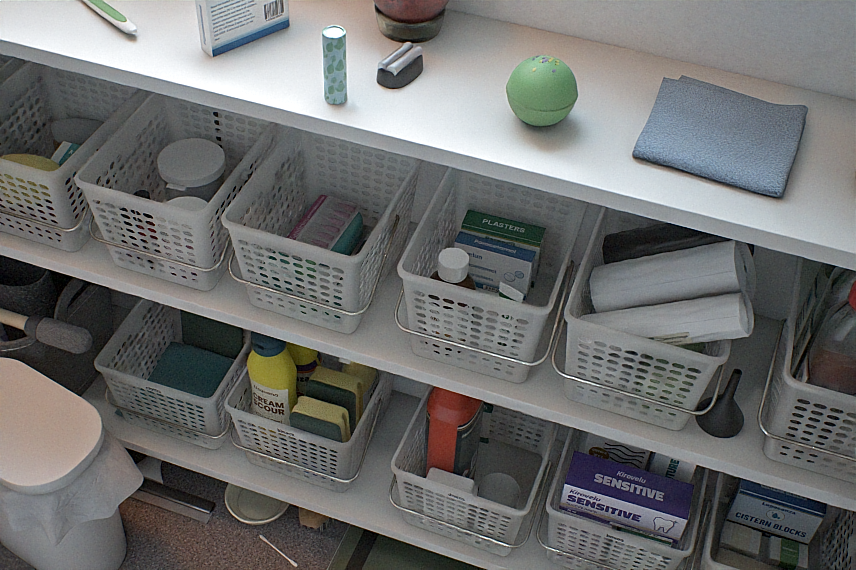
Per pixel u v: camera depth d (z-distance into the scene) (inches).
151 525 58.64
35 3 40.35
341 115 35.95
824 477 40.46
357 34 39.69
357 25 40.15
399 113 36.18
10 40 38.43
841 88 37.99
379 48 39.06
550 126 36.02
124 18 38.84
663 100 36.57
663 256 39.97
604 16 39.30
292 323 45.02
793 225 32.86
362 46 39.11
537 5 39.95
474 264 45.89
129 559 57.09
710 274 38.36
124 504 59.53
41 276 55.47
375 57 38.61
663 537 48.24
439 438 49.59
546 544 52.99
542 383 43.24
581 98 37.31
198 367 59.23
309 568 57.18
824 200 33.82
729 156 34.47
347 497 54.48
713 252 38.57
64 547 51.68
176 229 44.42
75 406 50.12
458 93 37.19
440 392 47.94
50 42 38.44
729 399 41.03
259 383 51.17
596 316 40.30
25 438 48.65
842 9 35.98
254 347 48.93
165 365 59.42
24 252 47.44
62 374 55.60
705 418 41.67
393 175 48.52
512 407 42.97
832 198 33.92
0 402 50.05
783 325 40.18
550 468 56.34
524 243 45.28
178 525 58.72
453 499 50.77
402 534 53.08
